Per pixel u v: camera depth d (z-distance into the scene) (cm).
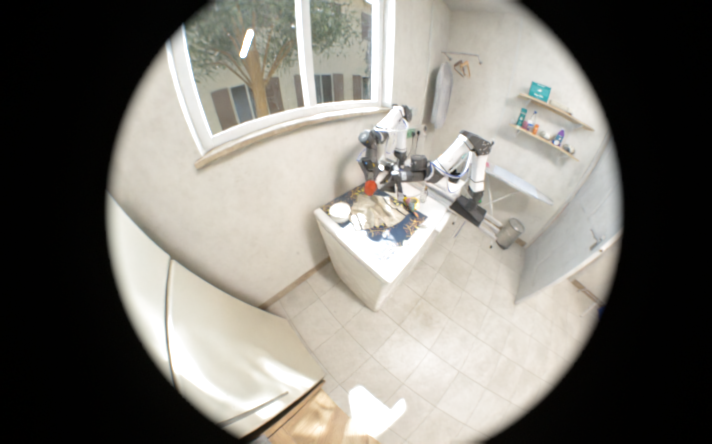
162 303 13.6
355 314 106.4
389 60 74.6
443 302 109.5
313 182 85.6
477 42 75.2
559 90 45.3
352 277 86.0
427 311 105.4
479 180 57.1
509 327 78.8
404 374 69.7
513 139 107.3
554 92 50.3
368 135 60.5
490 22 51.7
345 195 84.1
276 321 75.7
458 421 34.0
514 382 41.5
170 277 20.7
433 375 66.1
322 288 122.5
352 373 71.7
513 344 66.3
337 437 22.1
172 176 29.1
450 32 84.7
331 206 71.4
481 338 79.5
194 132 32.3
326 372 71.1
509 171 126.4
